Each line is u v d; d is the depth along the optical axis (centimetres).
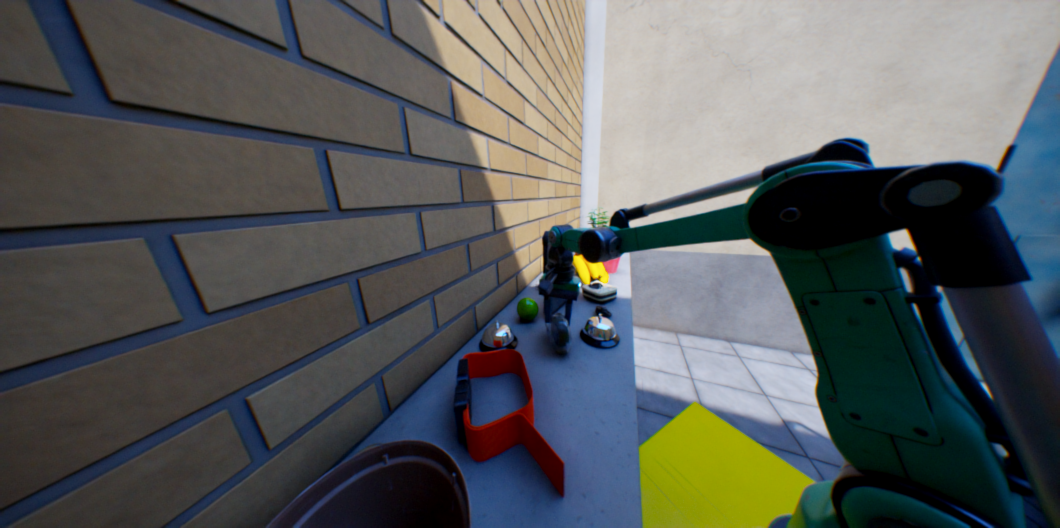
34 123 12.6
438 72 38.2
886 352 13.4
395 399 35.0
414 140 34.9
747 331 146.5
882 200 10.7
